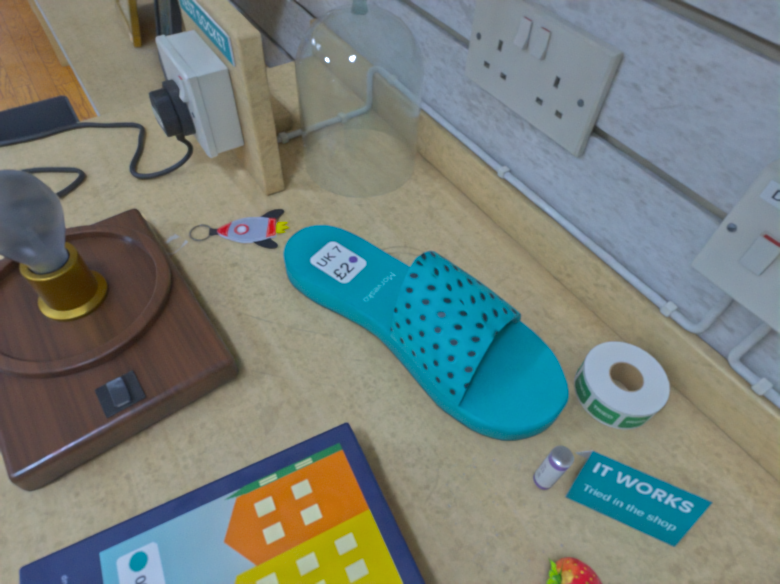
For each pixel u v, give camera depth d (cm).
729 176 33.2
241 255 49.8
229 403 40.3
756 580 33.9
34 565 28.7
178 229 51.6
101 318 41.2
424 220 53.7
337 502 31.3
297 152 59.9
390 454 38.2
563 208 46.8
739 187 32.9
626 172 39.6
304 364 42.6
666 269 40.2
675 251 38.8
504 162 50.9
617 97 37.5
